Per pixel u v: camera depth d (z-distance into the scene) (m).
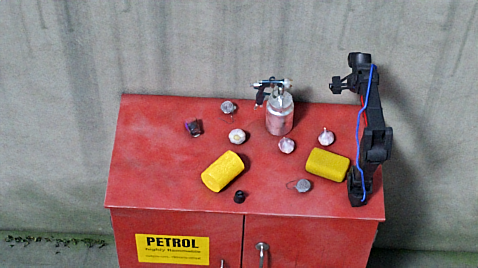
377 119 2.637
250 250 3.160
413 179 3.612
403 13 2.866
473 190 3.660
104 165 3.611
